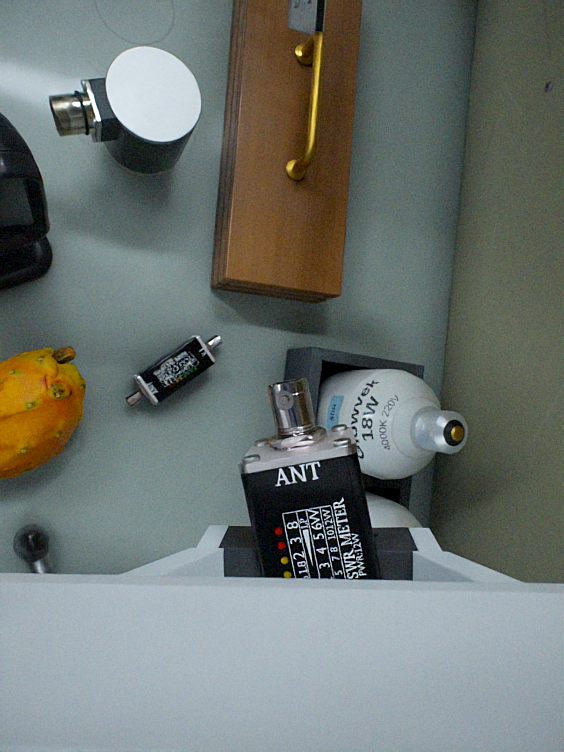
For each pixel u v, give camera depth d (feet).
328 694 0.187
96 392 1.305
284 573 0.377
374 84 1.600
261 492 0.374
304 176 1.345
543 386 1.317
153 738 0.168
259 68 1.302
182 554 0.374
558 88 1.385
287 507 0.373
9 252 1.196
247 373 1.448
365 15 1.590
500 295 1.489
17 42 1.246
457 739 0.166
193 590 0.261
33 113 1.258
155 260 1.359
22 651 0.214
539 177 1.409
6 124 0.831
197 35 1.403
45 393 1.092
